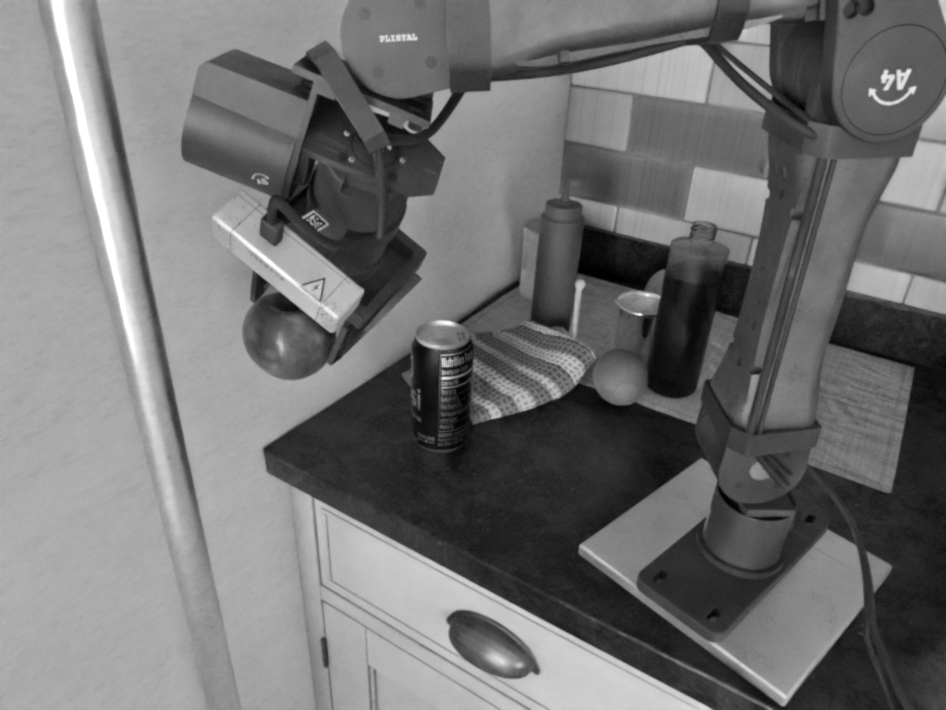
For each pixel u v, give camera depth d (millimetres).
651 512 624
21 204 436
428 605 702
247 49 541
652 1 348
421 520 619
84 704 604
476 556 585
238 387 645
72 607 563
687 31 363
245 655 781
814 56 374
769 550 540
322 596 809
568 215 837
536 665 643
